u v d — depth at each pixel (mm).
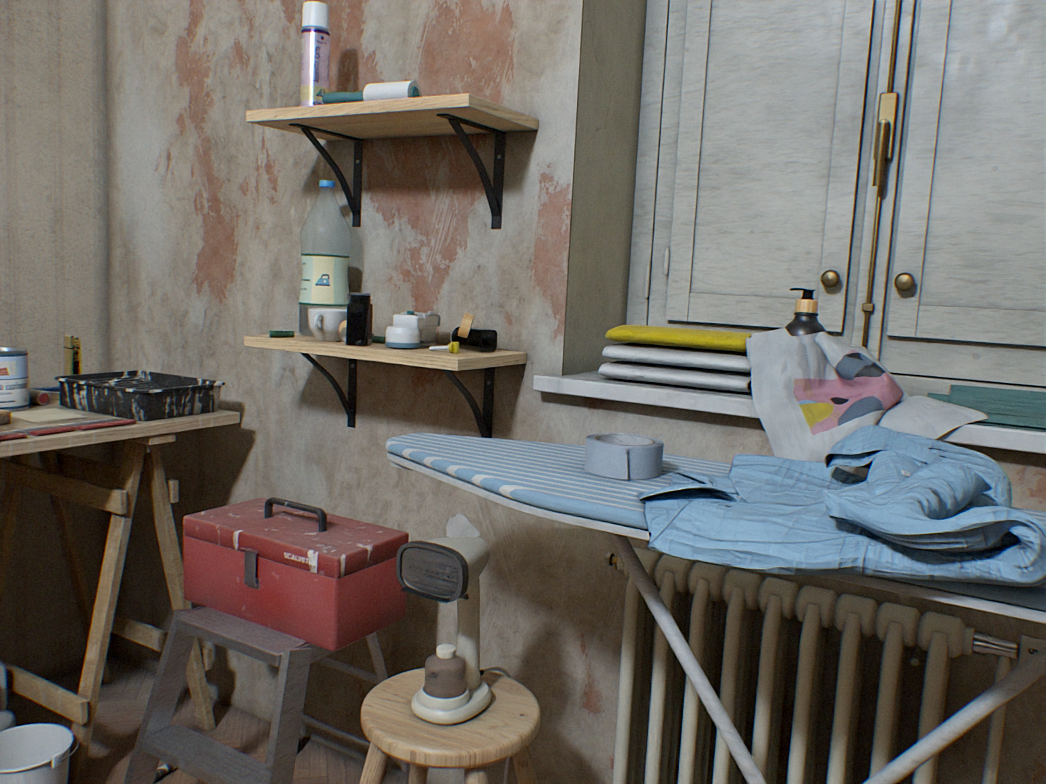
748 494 1100
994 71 1514
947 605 1376
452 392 1838
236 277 2147
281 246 2059
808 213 1694
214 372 2217
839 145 1649
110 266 2401
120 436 1801
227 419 2035
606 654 1699
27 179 2189
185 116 2194
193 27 2152
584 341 1764
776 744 1481
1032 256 1508
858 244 1663
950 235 1570
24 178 2182
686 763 1481
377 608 1672
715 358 1540
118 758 2022
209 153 2160
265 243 2086
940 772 1402
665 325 1878
